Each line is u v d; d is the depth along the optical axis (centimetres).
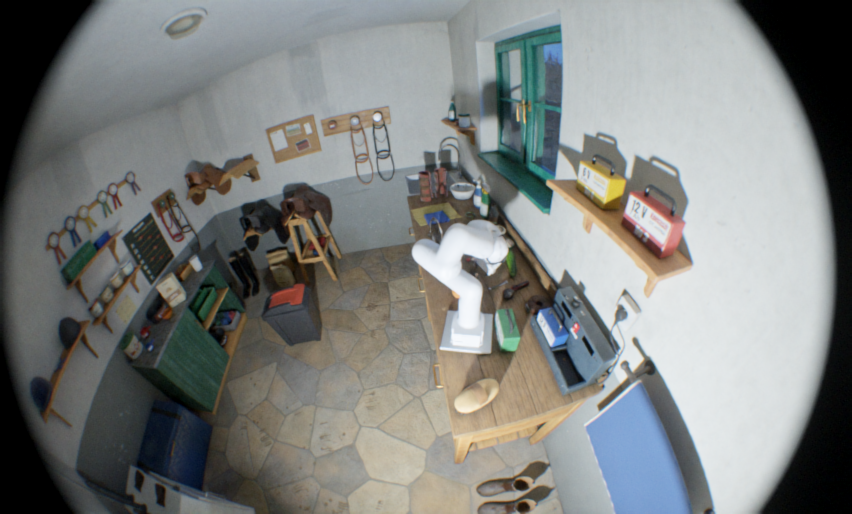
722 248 27.4
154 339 121.2
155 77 72.2
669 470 27.9
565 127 78.2
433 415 156.9
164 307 141.1
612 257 69.6
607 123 56.2
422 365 188.8
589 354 72.6
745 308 21.0
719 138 21.1
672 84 27.4
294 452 137.9
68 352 42.2
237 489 108.7
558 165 90.7
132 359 105.3
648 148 43.9
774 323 12.4
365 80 196.0
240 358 203.1
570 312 84.1
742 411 16.2
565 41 56.6
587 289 86.4
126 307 114.1
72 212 58.2
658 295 50.2
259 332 227.8
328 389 178.1
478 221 79.7
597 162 67.0
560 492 98.2
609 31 36.7
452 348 99.0
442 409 159.6
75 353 53.7
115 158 95.3
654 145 41.4
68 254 56.9
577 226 87.3
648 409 42.4
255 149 219.2
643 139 44.5
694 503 17.7
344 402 169.1
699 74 18.4
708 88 18.0
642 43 28.9
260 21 82.8
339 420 158.1
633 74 37.8
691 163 31.5
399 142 240.1
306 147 228.1
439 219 178.6
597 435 62.3
